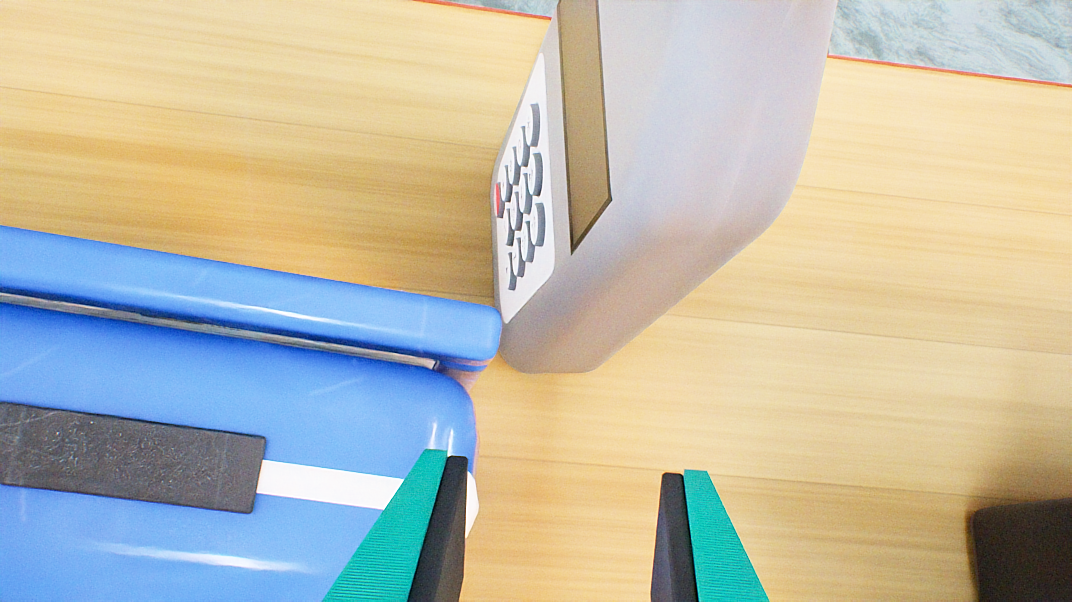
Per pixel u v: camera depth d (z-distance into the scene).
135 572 0.173
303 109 0.327
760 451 0.326
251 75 0.327
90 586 0.173
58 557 0.172
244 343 0.188
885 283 0.347
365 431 0.183
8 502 0.172
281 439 0.181
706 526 0.097
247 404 0.181
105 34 0.322
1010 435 0.342
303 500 0.179
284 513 0.178
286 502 0.179
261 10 0.332
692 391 0.327
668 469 0.320
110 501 0.174
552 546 0.309
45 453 0.173
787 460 0.327
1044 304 0.355
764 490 0.324
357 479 0.181
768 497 0.323
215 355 0.184
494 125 0.336
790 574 0.319
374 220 0.322
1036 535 0.298
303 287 0.187
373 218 0.323
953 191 0.359
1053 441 0.344
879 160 0.357
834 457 0.330
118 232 0.309
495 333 0.192
